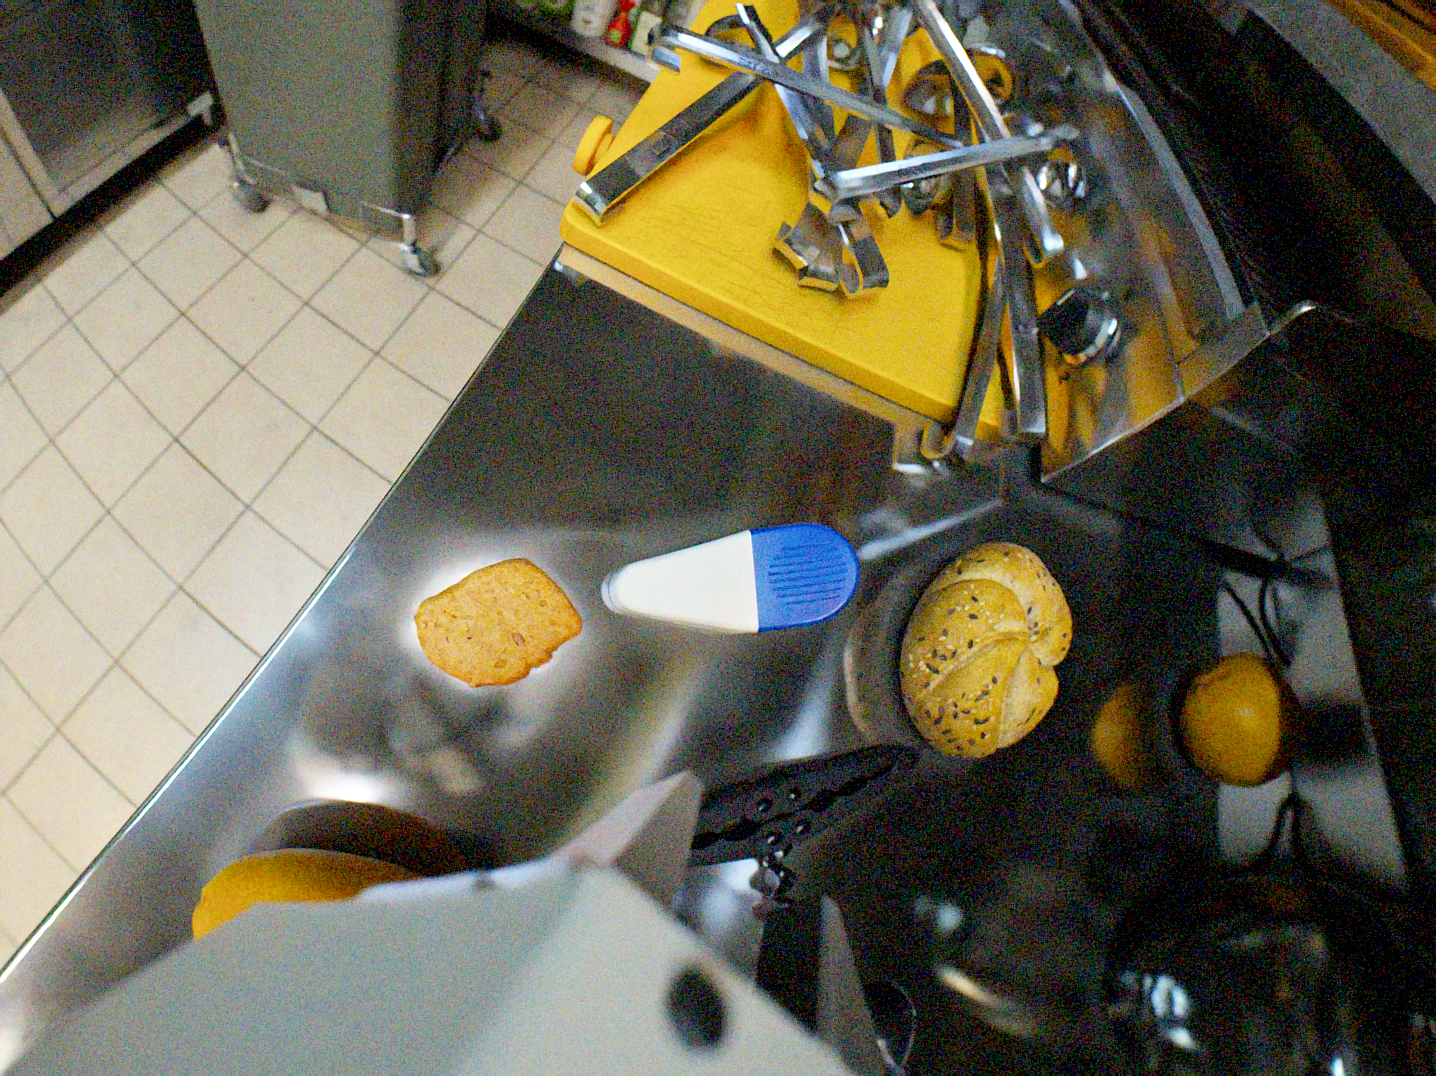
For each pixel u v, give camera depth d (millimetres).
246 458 861
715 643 176
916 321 296
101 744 386
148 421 853
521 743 138
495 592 180
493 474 223
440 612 171
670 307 305
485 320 1192
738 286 299
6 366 816
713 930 71
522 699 152
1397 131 83
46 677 431
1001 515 220
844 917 67
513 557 197
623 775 130
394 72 875
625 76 1957
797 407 267
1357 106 113
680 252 311
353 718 135
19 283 957
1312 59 152
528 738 140
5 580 523
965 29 725
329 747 123
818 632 179
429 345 1120
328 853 77
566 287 305
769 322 285
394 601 174
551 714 149
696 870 95
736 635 179
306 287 1159
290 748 119
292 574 731
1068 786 88
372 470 906
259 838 85
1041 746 112
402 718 139
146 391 894
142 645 553
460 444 231
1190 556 173
